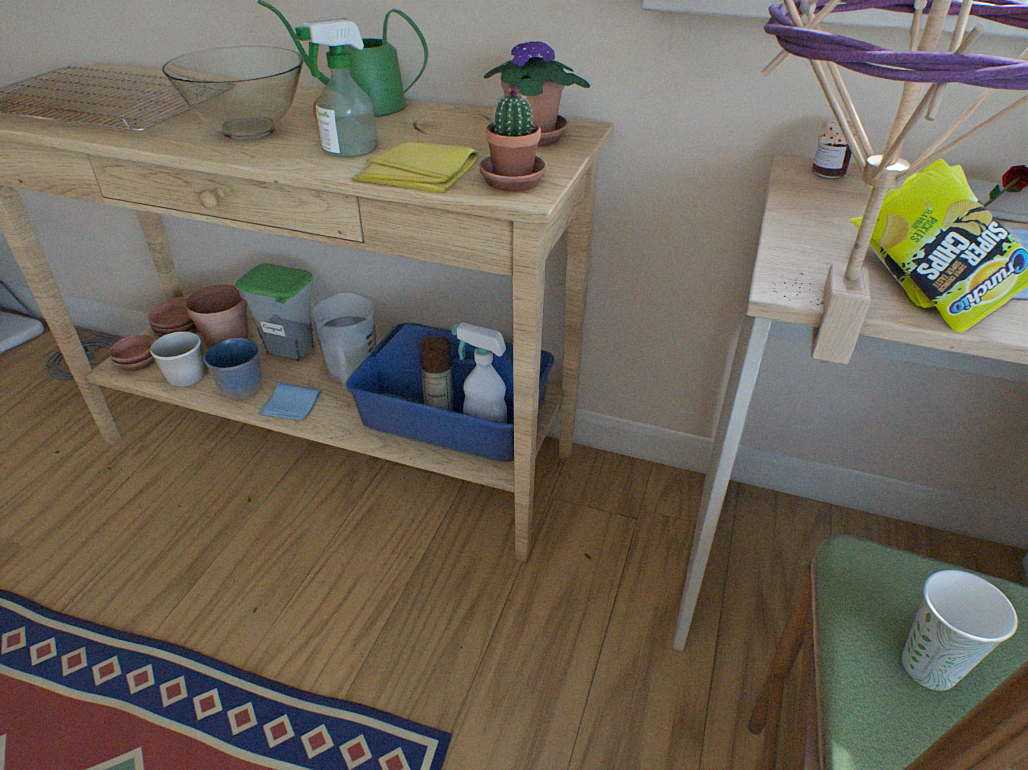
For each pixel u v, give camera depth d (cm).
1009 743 33.1
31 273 141.6
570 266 136.0
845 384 139.6
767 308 81.4
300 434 144.8
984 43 101.5
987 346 75.7
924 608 70.4
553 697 121.9
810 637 84.7
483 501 156.7
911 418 139.2
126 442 171.0
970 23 93.4
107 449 169.1
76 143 114.8
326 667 126.0
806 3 71.2
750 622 133.5
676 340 146.4
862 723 71.1
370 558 144.6
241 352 154.9
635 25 114.9
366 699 121.5
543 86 107.6
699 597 137.7
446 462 137.7
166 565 143.0
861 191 105.4
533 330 109.0
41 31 153.8
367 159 105.5
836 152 106.4
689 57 115.1
